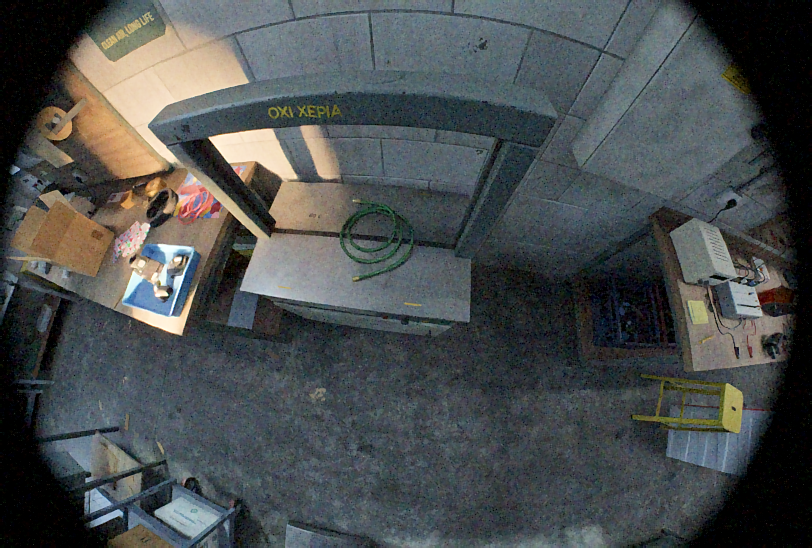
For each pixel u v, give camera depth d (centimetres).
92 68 34.8
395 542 98.6
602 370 132.9
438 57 46.2
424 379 137.4
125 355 138.5
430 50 44.7
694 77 22.0
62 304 155.8
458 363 140.4
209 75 49.4
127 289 61.3
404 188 93.3
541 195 87.5
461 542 97.2
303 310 103.2
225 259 87.9
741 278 51.3
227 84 53.4
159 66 42.6
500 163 39.7
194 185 84.1
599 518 93.0
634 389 125.2
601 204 82.6
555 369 135.8
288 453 119.9
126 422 117.1
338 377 138.4
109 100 48.1
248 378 137.0
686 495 85.1
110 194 90.0
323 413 130.1
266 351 143.7
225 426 124.2
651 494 92.6
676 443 98.4
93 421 113.1
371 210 87.8
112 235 76.6
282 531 99.2
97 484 58.3
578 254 126.0
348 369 140.2
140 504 79.7
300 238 85.6
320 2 34.7
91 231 65.3
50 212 44.2
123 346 141.4
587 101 46.5
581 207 88.2
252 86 33.1
